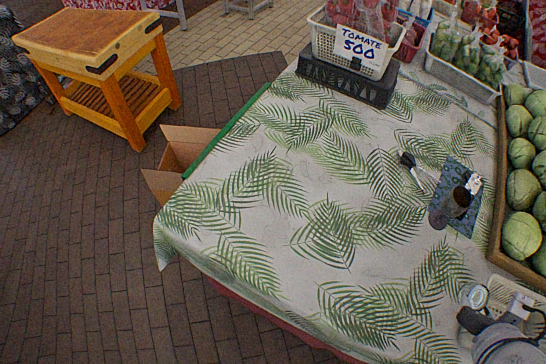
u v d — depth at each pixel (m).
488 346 0.306
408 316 0.689
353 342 0.689
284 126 1.009
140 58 1.630
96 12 1.648
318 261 0.773
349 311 0.702
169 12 2.798
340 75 1.051
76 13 1.684
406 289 0.729
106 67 1.380
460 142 1.006
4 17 1.810
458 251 0.781
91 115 1.951
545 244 0.678
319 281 0.745
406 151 0.921
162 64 1.853
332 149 0.963
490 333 0.329
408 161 0.905
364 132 1.006
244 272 0.754
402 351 0.639
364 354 0.749
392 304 0.709
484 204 0.866
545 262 0.661
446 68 1.130
